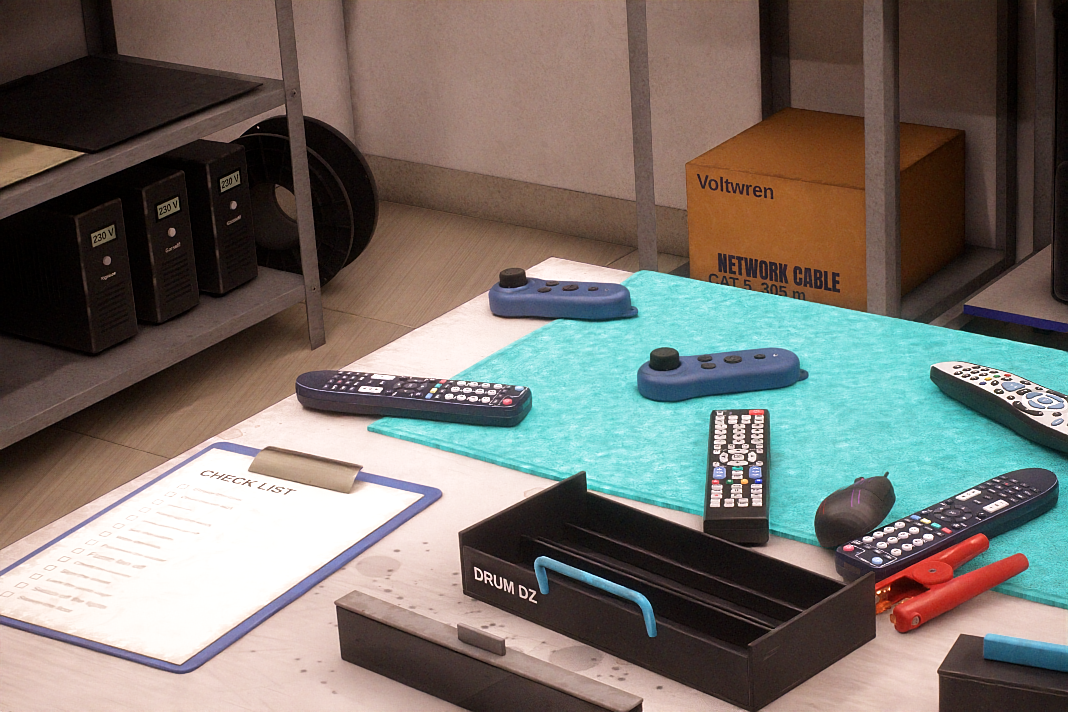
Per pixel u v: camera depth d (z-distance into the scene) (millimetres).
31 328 4116
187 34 4624
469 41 4793
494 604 1837
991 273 4192
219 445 2123
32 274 4068
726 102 4492
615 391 2173
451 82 4854
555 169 4775
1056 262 3838
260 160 4518
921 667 1722
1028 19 4088
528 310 2346
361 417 2167
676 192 4625
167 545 1953
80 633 1831
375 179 5051
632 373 2207
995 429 2055
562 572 1756
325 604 1858
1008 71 4103
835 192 3966
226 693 1747
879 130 3634
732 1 4412
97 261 4012
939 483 1970
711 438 2022
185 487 2048
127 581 1902
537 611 1805
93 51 4440
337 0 4938
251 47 4766
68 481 3925
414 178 4989
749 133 4230
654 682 1725
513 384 2201
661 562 1853
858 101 4330
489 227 4876
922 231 4106
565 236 4803
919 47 4224
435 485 2033
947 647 1745
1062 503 1925
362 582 1887
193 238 4244
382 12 4897
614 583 1729
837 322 2283
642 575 1830
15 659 1811
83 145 3917
